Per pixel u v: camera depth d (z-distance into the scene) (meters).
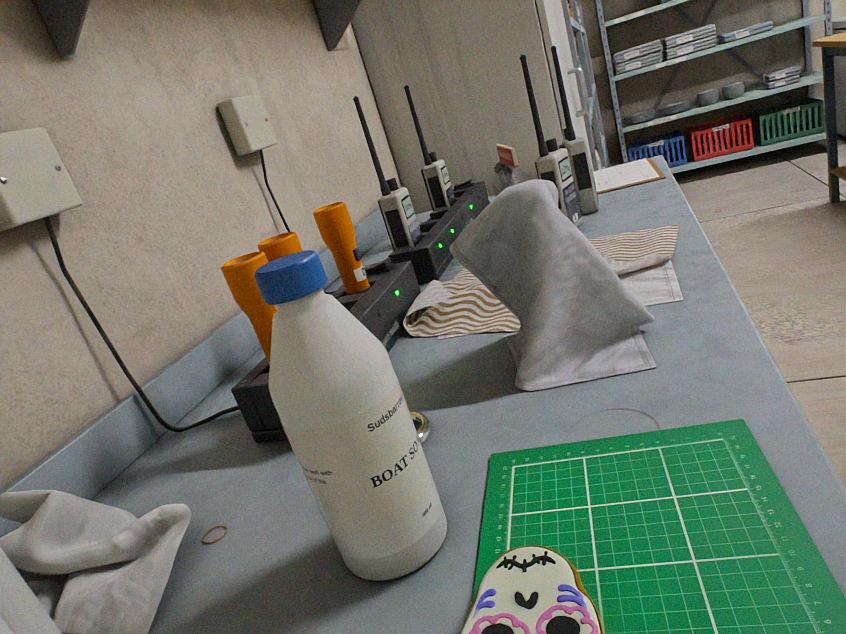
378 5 1.368
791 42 4.344
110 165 0.675
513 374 0.557
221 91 0.891
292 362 0.315
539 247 0.514
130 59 0.730
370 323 0.660
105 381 0.623
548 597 0.301
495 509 0.387
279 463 0.530
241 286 0.531
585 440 0.432
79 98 0.650
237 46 0.950
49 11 0.614
